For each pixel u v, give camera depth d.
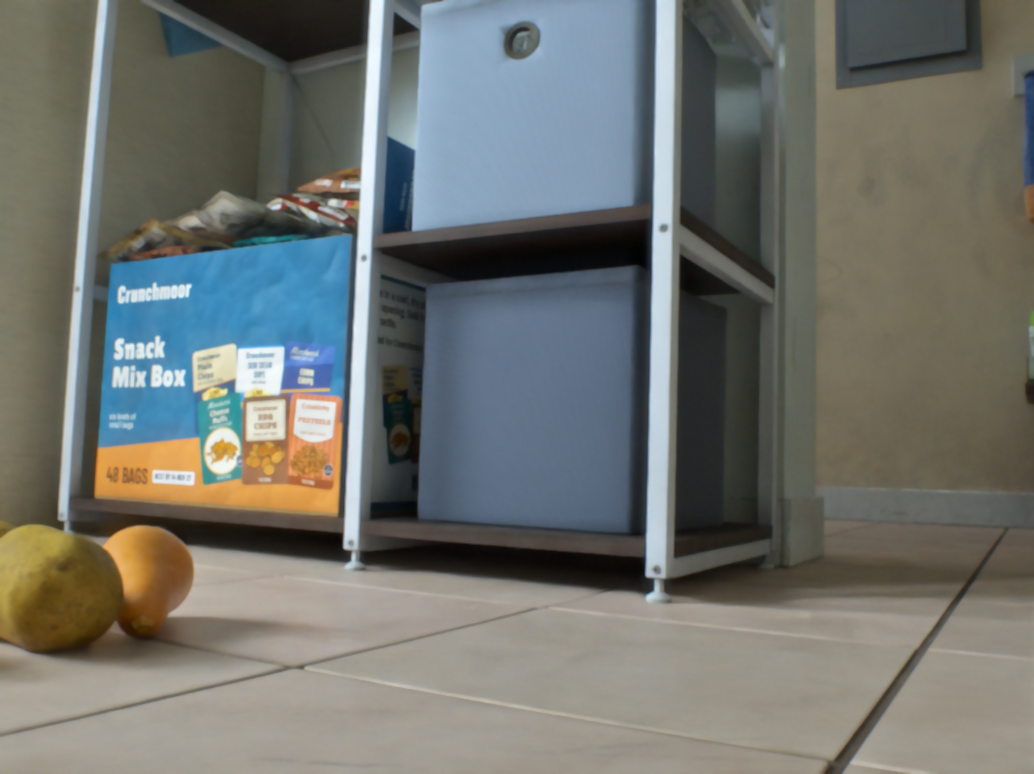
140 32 1.506
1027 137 2.247
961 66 2.473
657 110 0.890
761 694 0.507
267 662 0.556
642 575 1.067
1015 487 2.330
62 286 1.383
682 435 1.026
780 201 1.252
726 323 1.275
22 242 1.327
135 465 1.236
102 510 1.235
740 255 1.060
